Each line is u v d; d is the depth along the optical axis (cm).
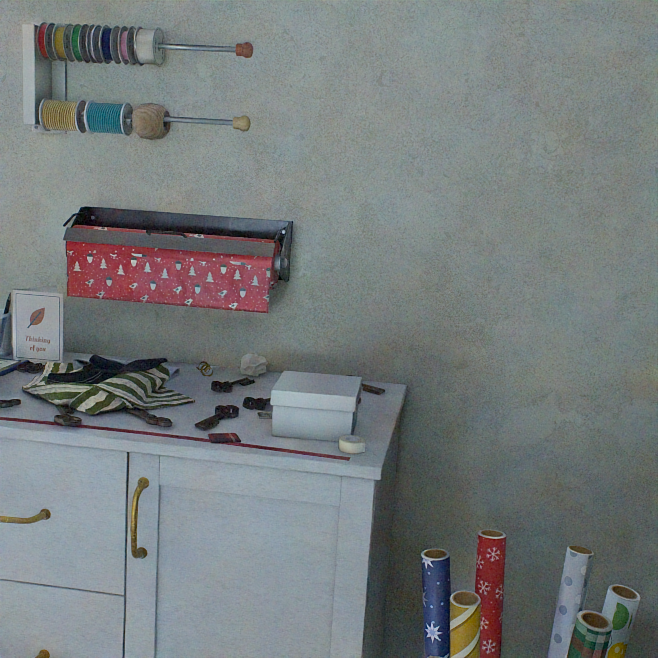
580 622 124.6
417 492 205.2
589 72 183.3
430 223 193.9
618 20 180.8
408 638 212.0
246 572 153.0
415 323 198.3
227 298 190.5
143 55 187.7
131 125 195.7
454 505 204.4
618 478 197.2
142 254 191.8
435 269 195.5
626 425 194.8
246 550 152.3
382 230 195.9
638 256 188.2
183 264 190.6
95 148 203.1
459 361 198.3
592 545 200.8
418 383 200.6
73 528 156.0
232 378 195.0
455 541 205.8
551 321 193.5
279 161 196.8
